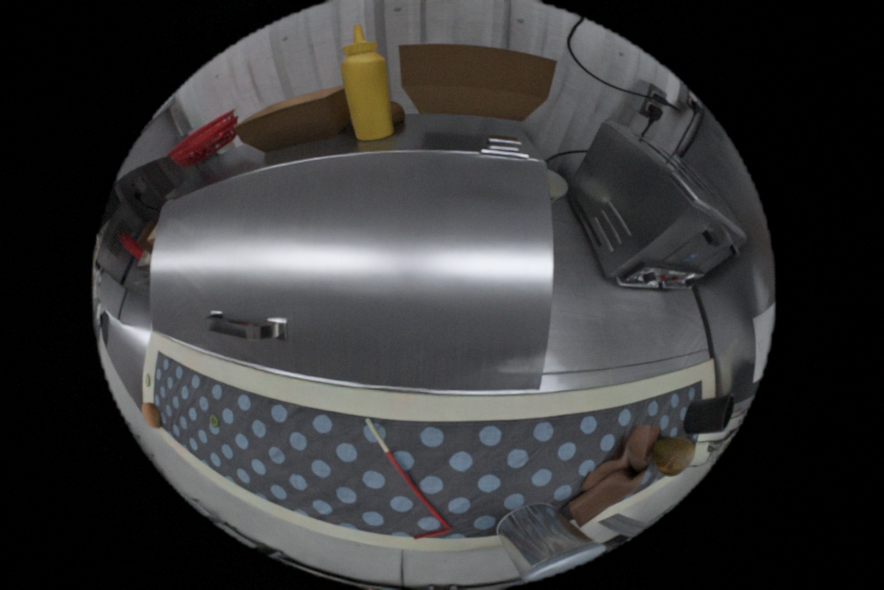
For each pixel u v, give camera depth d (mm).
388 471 195
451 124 293
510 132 283
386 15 130
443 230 234
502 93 185
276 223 239
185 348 252
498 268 233
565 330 293
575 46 150
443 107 221
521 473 190
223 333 204
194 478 513
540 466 192
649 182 201
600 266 350
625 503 129
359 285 237
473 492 180
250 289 241
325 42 175
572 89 261
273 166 245
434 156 233
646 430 189
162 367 224
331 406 233
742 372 123
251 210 240
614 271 305
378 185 235
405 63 153
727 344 201
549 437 211
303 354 239
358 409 233
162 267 248
